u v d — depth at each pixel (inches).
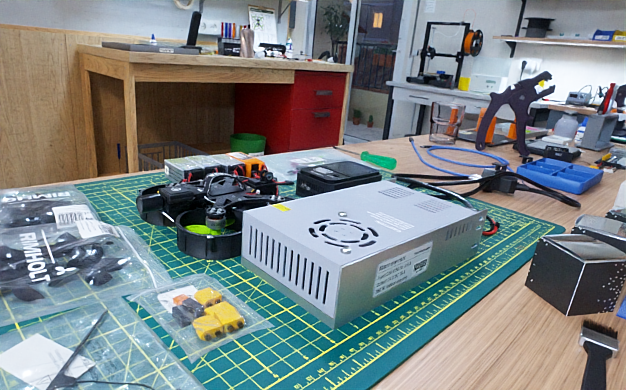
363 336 11.50
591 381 10.35
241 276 13.91
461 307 13.28
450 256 15.48
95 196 19.40
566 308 13.48
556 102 113.94
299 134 95.25
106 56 70.20
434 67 147.29
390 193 17.30
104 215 17.49
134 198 19.60
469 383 10.28
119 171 91.95
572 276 13.26
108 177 22.44
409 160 32.37
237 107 105.78
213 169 21.88
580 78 116.52
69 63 79.73
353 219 14.19
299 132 95.06
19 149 78.35
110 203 18.77
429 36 146.08
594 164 37.52
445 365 10.83
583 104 107.61
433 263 14.67
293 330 11.48
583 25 113.87
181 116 99.13
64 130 82.67
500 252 17.49
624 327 13.19
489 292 14.41
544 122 125.10
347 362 10.47
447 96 121.97
